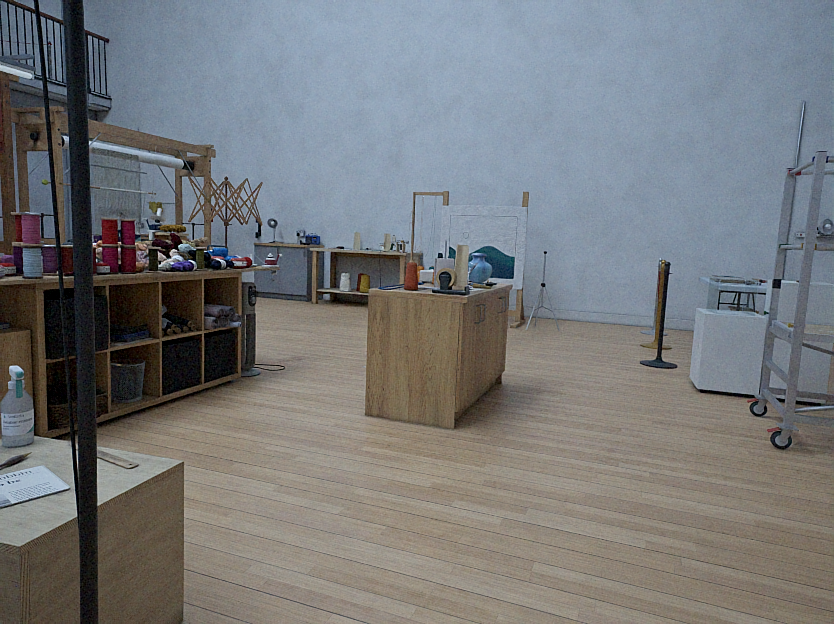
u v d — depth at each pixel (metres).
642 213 7.799
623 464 2.856
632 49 7.659
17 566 1.115
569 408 3.792
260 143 9.835
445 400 3.267
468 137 8.546
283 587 1.752
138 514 1.394
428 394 3.301
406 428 3.250
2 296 2.789
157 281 3.363
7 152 6.274
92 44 10.505
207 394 3.769
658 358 5.328
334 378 4.324
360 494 2.395
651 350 6.104
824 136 7.014
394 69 8.857
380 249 9.008
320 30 9.237
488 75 8.357
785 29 7.055
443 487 2.496
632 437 3.268
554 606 1.716
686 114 7.505
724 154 7.396
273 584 1.765
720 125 7.382
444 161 8.711
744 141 7.306
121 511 1.342
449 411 3.265
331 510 2.247
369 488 2.456
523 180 8.319
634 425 3.491
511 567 1.908
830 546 2.159
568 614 1.683
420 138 8.812
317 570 1.845
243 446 2.880
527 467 2.760
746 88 7.248
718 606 1.760
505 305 4.046
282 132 9.662
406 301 3.295
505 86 8.286
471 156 8.557
